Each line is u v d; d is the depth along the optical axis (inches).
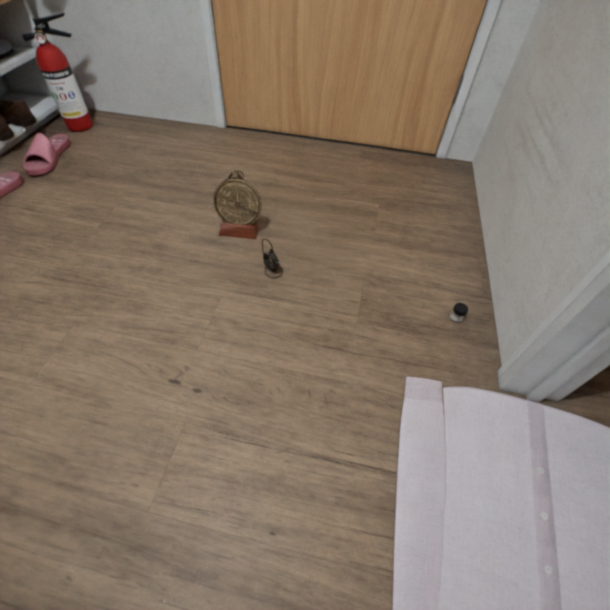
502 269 39.26
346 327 37.55
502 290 38.27
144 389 32.76
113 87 62.11
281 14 49.07
